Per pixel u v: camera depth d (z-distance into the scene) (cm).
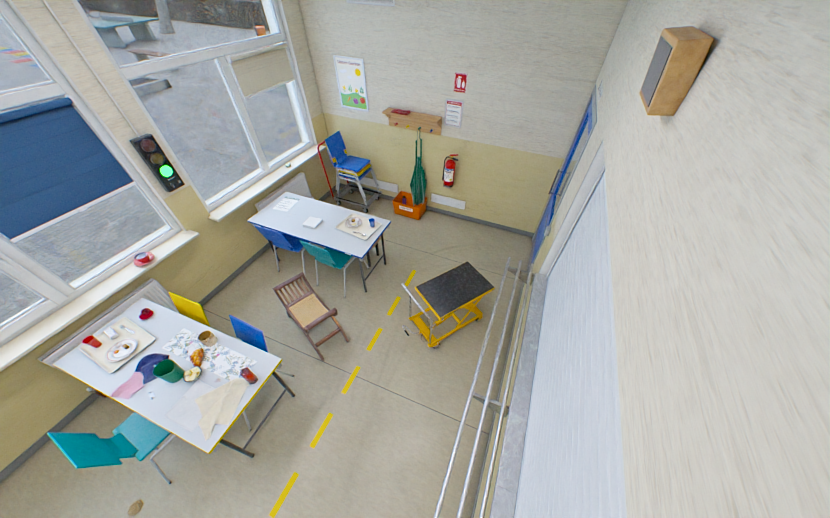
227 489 230.7
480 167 406.9
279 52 350.7
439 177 443.2
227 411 202.0
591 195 206.7
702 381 49.6
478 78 333.7
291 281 305.4
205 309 346.0
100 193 238.0
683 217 70.1
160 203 281.8
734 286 49.2
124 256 269.4
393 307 355.0
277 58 350.4
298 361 304.8
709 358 49.6
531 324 238.7
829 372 32.7
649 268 78.4
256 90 337.2
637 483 57.4
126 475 235.1
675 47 82.6
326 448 251.6
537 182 390.7
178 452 246.8
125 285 257.9
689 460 47.3
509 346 315.5
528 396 199.0
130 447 208.6
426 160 431.7
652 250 79.8
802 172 43.4
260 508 223.3
